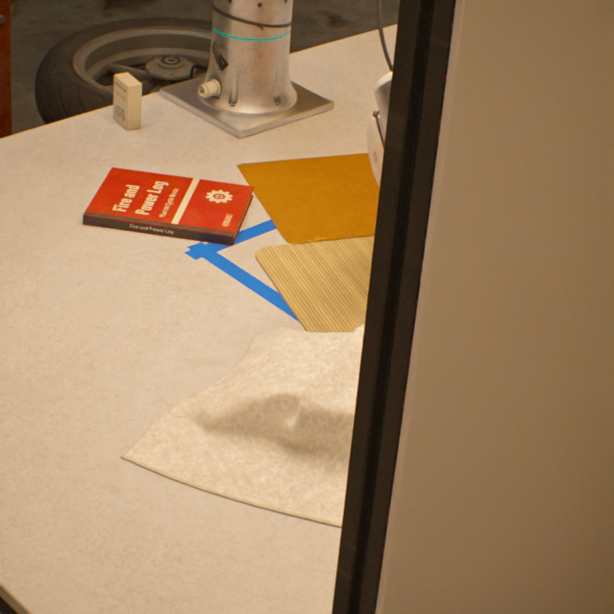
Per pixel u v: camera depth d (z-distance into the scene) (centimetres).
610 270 101.7
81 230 205.8
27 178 217.6
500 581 110.8
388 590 99.6
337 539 155.5
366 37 273.7
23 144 226.8
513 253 92.2
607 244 99.9
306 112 241.3
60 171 220.1
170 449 165.8
